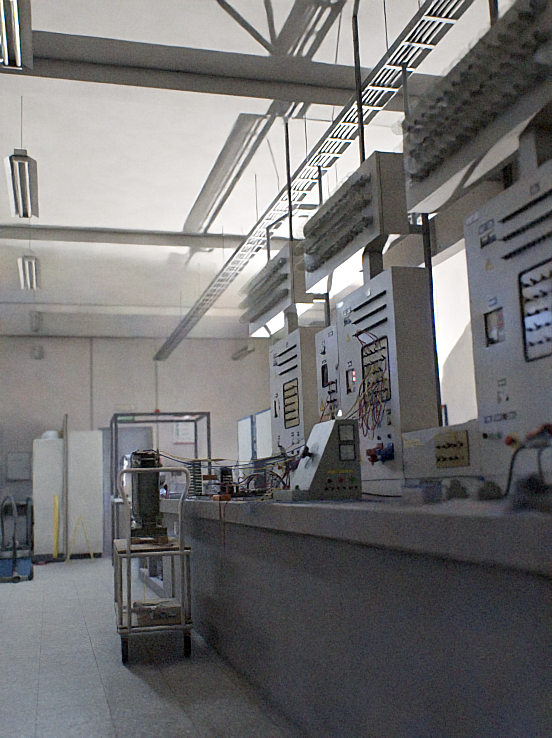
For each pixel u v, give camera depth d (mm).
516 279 2882
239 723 3149
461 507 1933
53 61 5342
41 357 13865
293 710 3122
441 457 3389
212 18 4956
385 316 4007
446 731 1919
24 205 6564
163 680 3908
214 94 5627
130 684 3853
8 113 6086
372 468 4164
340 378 4625
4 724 3261
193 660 4336
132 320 13651
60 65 5351
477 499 2506
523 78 2684
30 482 14215
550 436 2568
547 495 1467
